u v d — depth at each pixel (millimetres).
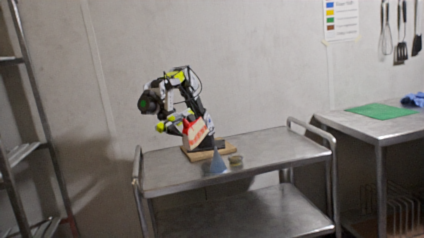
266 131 1718
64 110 1564
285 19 1688
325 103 1842
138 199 1192
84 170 1646
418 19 1811
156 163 1467
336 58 1795
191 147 1104
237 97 1727
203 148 1499
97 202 1696
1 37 1444
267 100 1766
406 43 1840
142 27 1554
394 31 1832
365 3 1760
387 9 1749
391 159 2021
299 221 1466
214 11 1606
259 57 1704
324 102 1839
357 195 2027
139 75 1600
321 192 1967
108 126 1622
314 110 1837
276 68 1737
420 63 1913
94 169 1656
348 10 1745
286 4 1672
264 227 1458
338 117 1682
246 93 1733
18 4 1430
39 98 1480
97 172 1662
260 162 1310
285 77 1758
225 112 1732
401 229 1719
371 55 1835
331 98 1841
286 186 1815
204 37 1624
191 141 1101
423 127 1360
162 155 1566
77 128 1595
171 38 1593
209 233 1471
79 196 1670
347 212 1945
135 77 1598
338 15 1740
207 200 1775
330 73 1806
